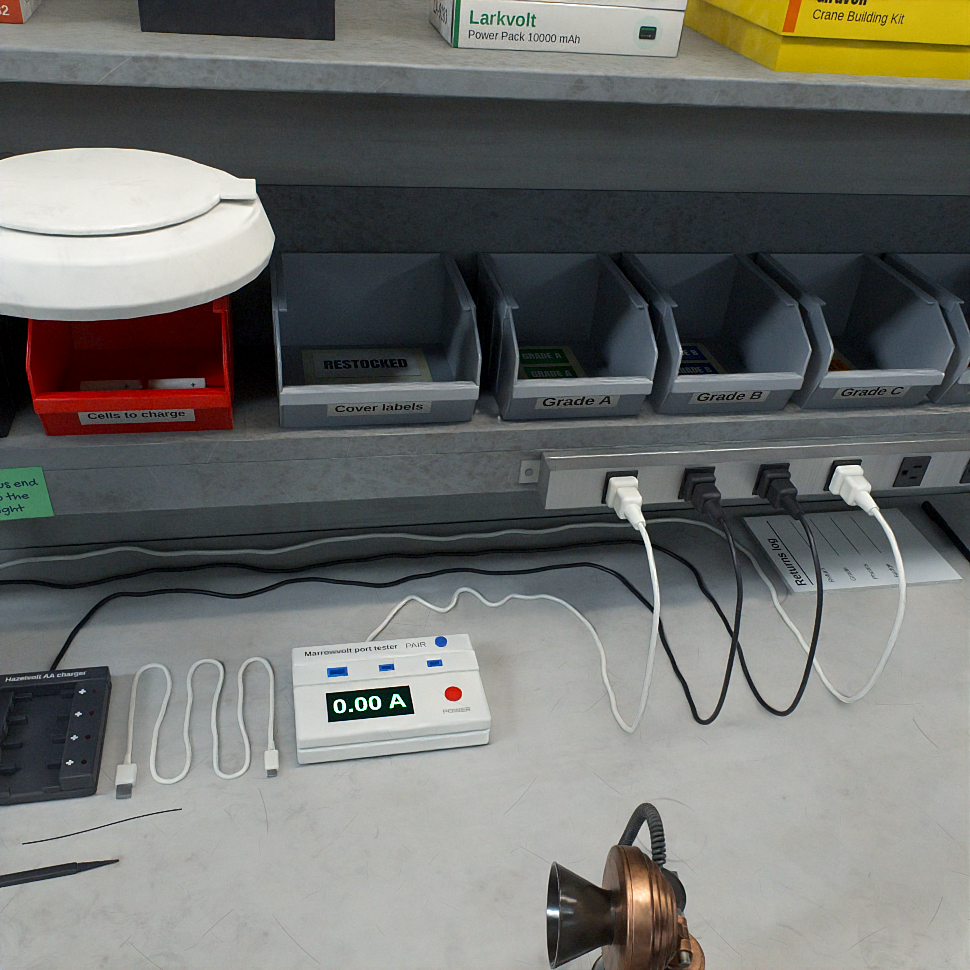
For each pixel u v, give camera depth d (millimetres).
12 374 815
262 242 547
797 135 952
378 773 836
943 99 680
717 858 794
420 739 843
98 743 807
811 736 912
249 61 576
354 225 908
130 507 815
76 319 483
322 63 585
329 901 735
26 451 766
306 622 983
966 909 774
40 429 803
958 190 1025
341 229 908
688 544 1144
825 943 740
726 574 1103
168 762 828
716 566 1114
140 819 780
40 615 960
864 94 666
